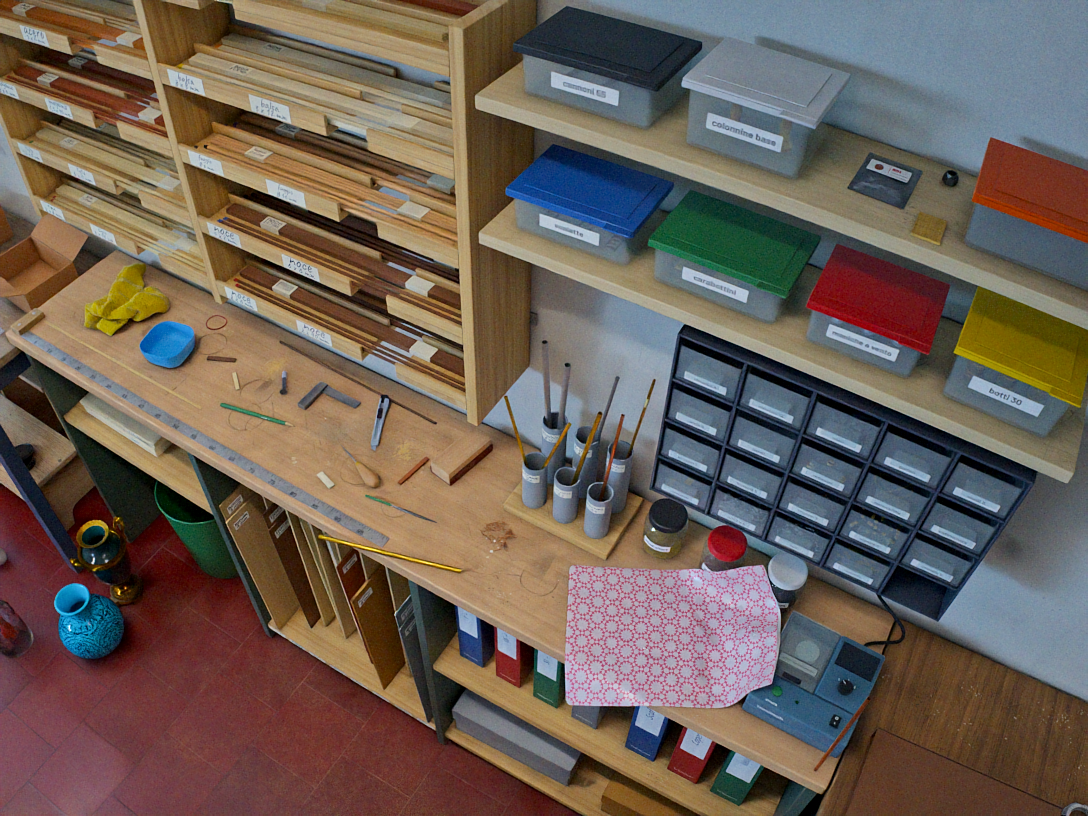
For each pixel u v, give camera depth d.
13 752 2.028
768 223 1.048
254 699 2.166
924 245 0.824
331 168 1.320
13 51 1.563
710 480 1.232
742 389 1.102
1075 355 0.891
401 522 1.546
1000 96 0.844
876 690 1.351
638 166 1.143
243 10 1.088
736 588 1.436
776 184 0.880
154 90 1.499
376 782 2.040
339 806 1.997
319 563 2.023
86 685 2.162
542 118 0.957
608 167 1.116
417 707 2.099
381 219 1.225
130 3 1.419
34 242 2.049
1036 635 1.304
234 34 1.331
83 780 1.996
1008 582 1.266
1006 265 0.809
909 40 0.858
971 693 1.345
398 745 2.104
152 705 2.139
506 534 1.535
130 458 1.975
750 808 1.602
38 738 2.058
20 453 2.306
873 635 1.416
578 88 0.941
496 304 1.307
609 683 1.360
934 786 1.210
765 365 1.054
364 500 1.574
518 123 1.141
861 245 1.047
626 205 1.060
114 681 2.175
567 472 1.491
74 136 1.648
